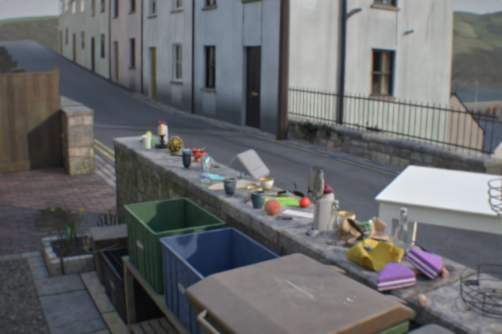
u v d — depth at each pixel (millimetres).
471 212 2730
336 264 1966
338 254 2029
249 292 1489
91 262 4098
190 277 2133
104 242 3730
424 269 1772
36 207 5786
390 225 2995
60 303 3498
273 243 2410
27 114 7495
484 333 1386
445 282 1765
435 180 3458
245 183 3089
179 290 2276
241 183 3097
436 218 2868
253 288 1515
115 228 3957
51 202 6007
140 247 2763
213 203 2918
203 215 2914
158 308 3348
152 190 3956
